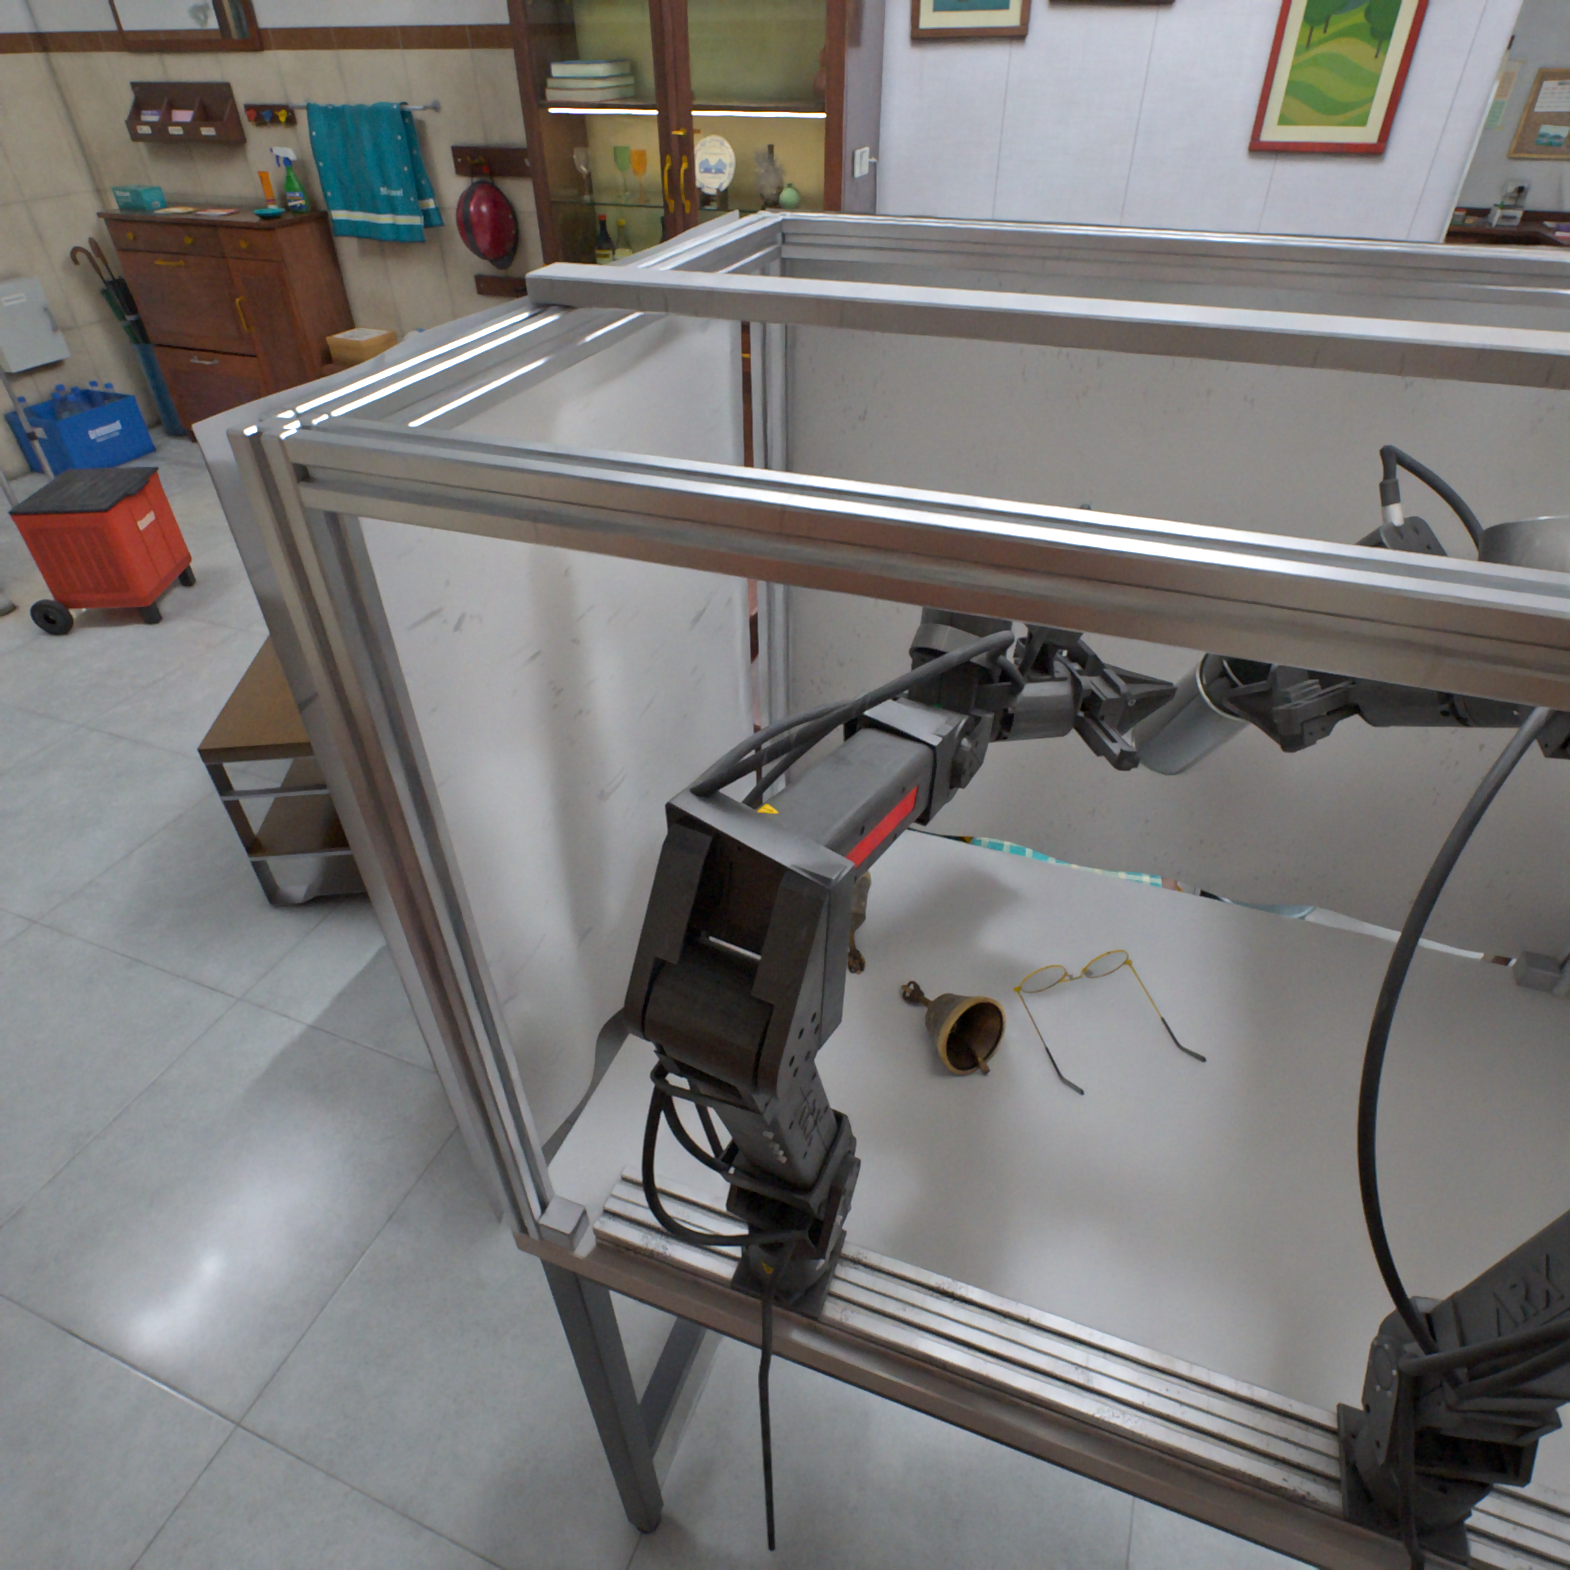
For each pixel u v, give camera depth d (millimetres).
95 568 3113
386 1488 1334
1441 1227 793
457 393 493
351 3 3518
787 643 1077
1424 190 2724
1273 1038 942
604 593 754
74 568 3110
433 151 3723
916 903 1090
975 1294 726
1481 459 775
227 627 3249
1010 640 525
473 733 621
